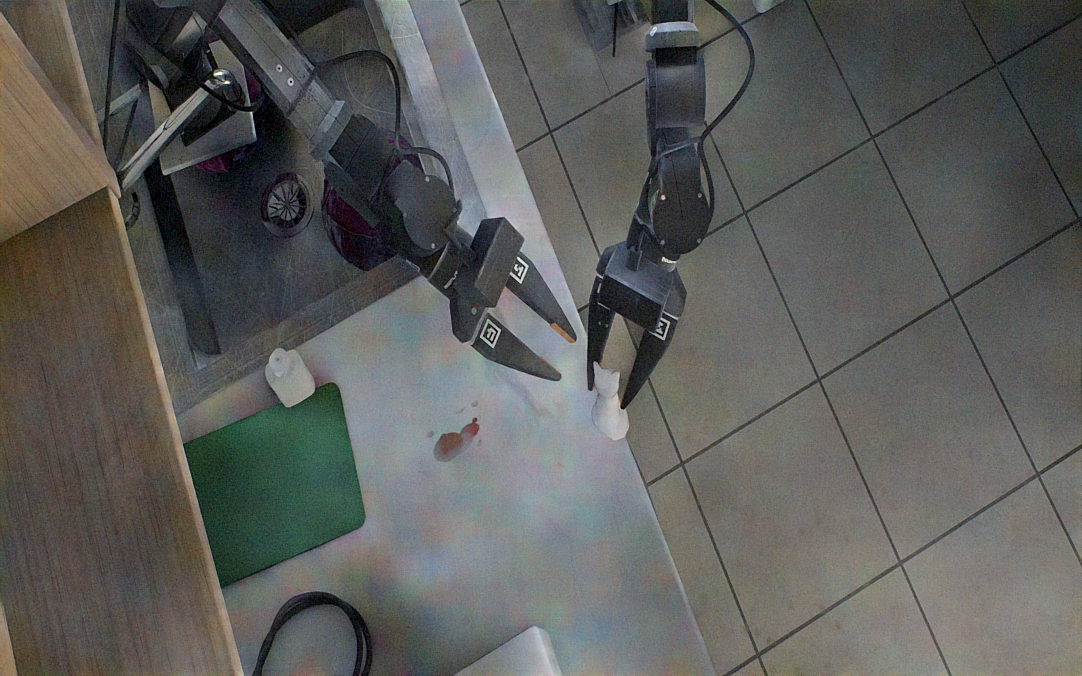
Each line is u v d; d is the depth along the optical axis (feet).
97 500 2.136
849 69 7.891
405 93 4.742
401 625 3.998
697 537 7.009
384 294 4.345
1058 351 7.262
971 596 6.849
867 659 6.767
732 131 7.788
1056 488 7.015
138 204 4.475
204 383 4.269
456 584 4.032
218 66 4.632
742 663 6.789
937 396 7.207
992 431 7.130
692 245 3.394
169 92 4.336
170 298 4.372
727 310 7.422
